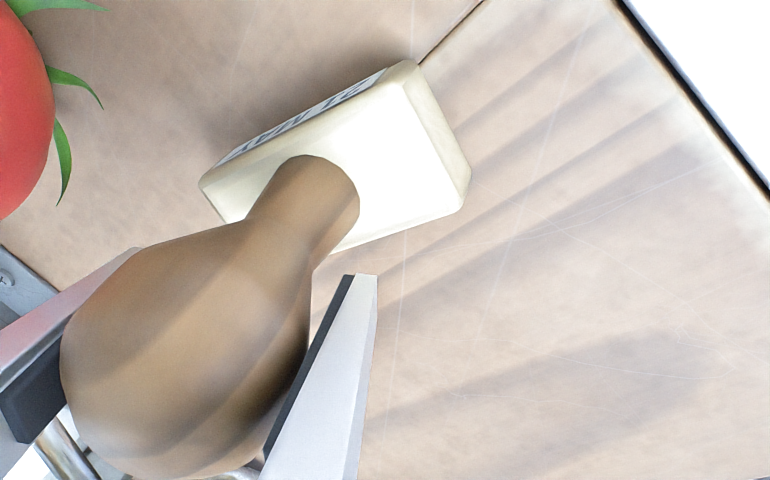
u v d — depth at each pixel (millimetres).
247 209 111
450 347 140
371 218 102
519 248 117
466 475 170
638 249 108
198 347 58
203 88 119
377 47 102
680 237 104
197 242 69
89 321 60
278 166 102
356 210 100
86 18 119
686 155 95
